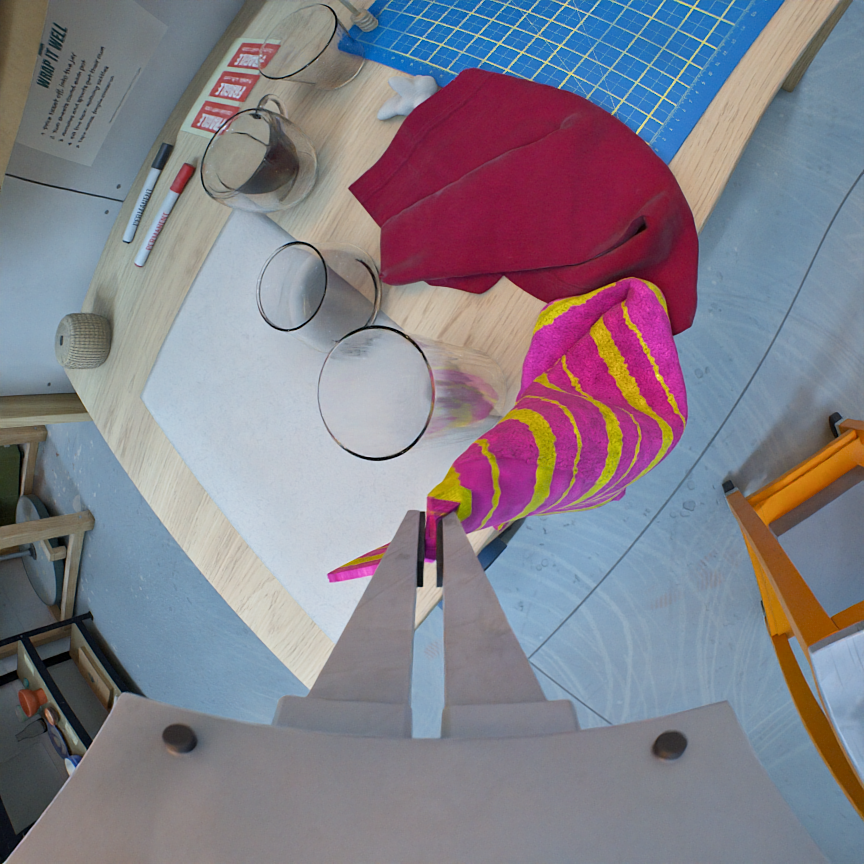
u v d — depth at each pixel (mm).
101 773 55
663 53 305
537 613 1291
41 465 2443
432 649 1426
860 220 855
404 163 407
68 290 609
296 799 58
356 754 68
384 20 409
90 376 635
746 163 972
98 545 2167
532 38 351
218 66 512
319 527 472
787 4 265
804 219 922
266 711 1746
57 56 390
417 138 389
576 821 53
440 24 385
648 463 301
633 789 57
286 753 67
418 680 1452
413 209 392
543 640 1287
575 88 343
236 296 500
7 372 580
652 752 64
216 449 523
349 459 453
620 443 273
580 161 327
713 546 1094
